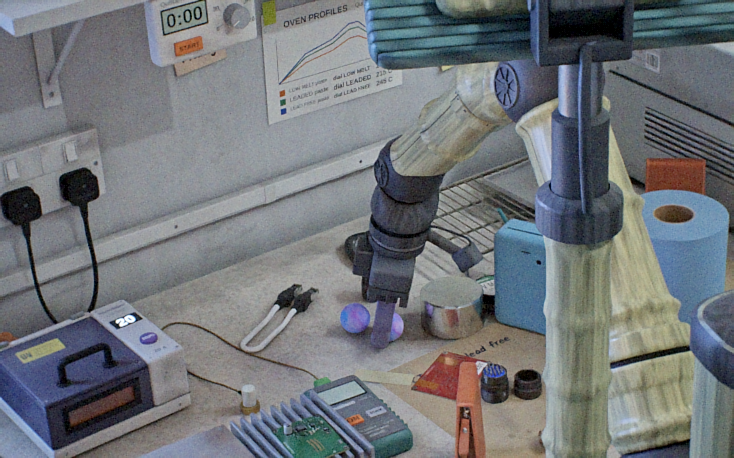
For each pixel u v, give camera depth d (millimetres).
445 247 1781
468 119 1560
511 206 2160
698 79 2013
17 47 1792
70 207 1911
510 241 1830
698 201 1742
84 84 1859
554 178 1035
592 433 1118
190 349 1888
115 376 1699
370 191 2176
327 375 1824
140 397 1728
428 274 2012
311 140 2084
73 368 1716
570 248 1044
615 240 1382
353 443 1599
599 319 1073
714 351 1086
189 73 1937
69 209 1911
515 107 1443
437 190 1770
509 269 1849
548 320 1085
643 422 1340
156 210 1985
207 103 1968
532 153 1438
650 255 1392
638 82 2179
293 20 1994
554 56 985
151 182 1965
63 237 1921
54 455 1688
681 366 1346
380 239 1771
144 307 1978
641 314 1360
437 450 1689
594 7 970
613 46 985
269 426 1649
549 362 1104
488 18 1033
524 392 1753
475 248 1783
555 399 1111
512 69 1435
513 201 2172
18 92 1814
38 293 1880
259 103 2014
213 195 2026
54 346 1756
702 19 1037
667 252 1679
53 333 1781
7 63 1793
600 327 1077
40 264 1901
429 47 1027
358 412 1710
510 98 1445
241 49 1967
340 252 2074
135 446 1724
